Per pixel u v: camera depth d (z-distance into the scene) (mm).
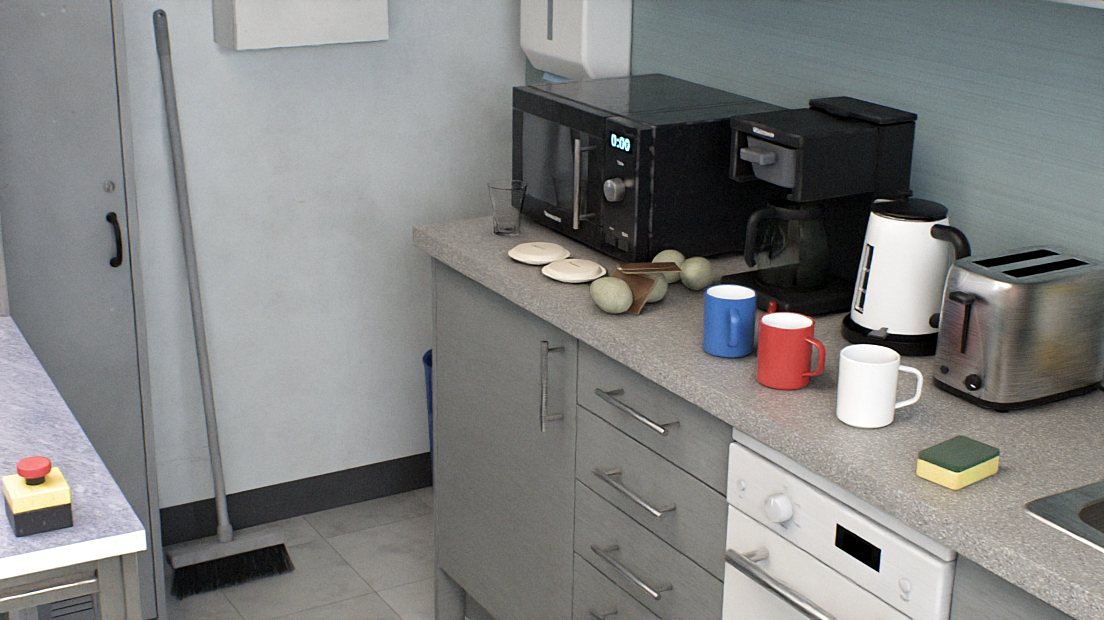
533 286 2729
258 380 3740
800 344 2243
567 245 2981
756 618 2310
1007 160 2539
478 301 2980
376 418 3940
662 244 2821
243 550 3520
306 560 3677
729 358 2393
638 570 2611
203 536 3780
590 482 2707
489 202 3929
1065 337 2202
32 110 2842
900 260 2391
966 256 2333
